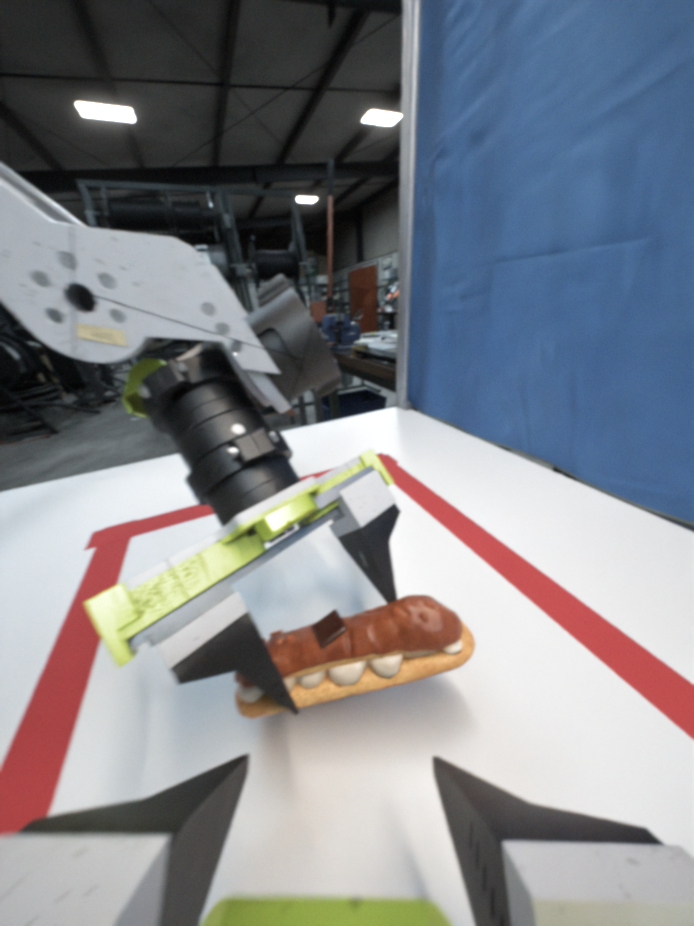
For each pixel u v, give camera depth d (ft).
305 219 36.454
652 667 0.690
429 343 2.023
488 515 1.194
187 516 1.320
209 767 0.589
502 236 1.398
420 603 0.577
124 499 1.482
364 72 14.799
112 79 12.507
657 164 0.934
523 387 1.517
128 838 0.214
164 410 0.580
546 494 1.289
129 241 0.427
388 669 0.535
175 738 0.633
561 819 0.243
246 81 14.129
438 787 0.359
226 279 10.228
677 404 1.009
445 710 0.644
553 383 1.389
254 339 0.519
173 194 25.177
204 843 0.267
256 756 0.599
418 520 1.195
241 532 0.529
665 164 0.917
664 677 0.671
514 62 1.195
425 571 0.971
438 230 1.726
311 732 0.626
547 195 1.216
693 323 0.933
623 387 1.130
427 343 2.046
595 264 1.141
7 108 13.662
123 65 12.337
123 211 8.900
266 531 0.518
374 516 0.666
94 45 10.592
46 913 0.171
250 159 21.873
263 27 11.565
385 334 8.043
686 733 0.588
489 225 1.449
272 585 0.963
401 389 2.342
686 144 0.869
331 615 0.611
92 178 18.856
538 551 1.014
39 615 0.924
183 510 1.363
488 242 1.474
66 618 0.907
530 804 0.266
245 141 19.288
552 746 0.583
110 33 10.962
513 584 0.906
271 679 0.497
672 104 0.882
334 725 0.634
